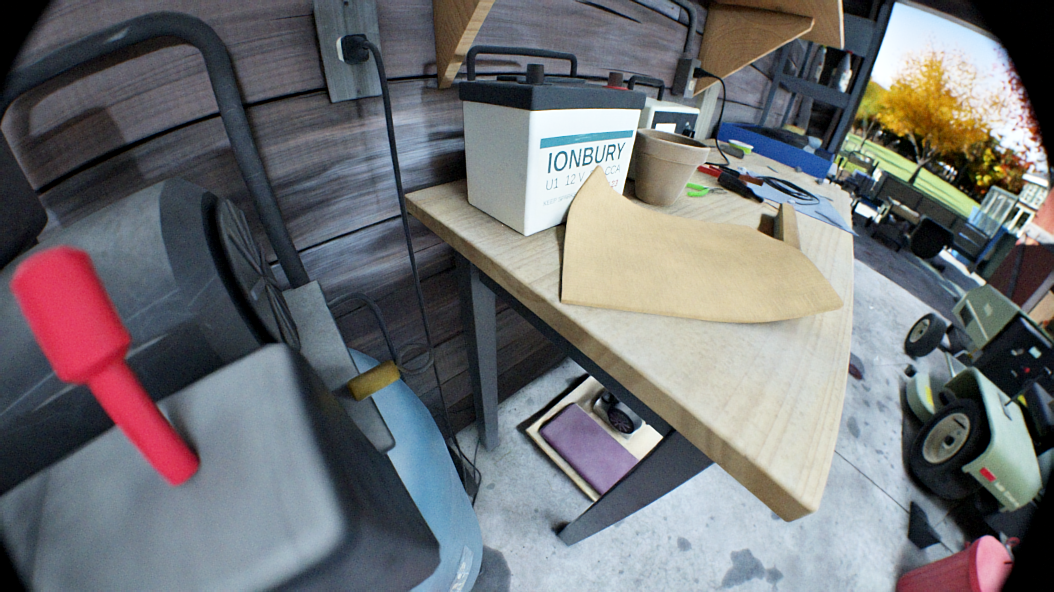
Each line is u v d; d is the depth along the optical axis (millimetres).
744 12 556
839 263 346
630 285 270
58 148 132
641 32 544
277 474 58
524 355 1063
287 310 209
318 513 55
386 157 406
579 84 308
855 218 3363
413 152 428
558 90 240
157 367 96
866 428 1012
